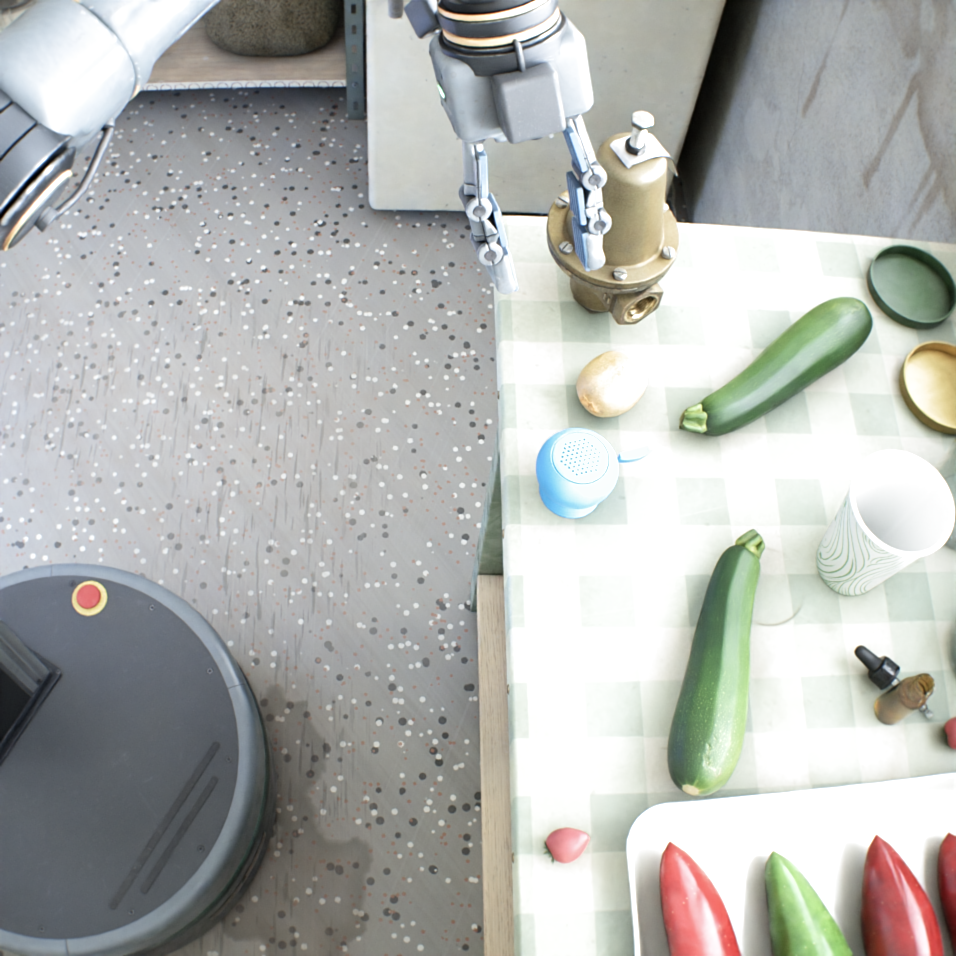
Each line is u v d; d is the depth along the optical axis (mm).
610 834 723
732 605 760
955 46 980
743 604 763
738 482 847
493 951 1329
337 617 1683
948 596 813
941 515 735
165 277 1944
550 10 536
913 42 1073
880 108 1174
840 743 758
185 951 1446
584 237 654
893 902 669
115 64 615
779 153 1534
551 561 809
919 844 723
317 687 1632
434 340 1912
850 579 779
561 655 778
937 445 873
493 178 1904
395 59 1647
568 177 642
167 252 1969
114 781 1297
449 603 1703
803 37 1406
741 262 943
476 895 1509
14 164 572
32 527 1716
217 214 2013
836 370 899
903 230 1134
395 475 1794
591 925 695
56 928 1210
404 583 1713
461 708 1631
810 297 932
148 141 2090
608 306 862
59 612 1388
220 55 2057
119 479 1763
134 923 1222
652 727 758
